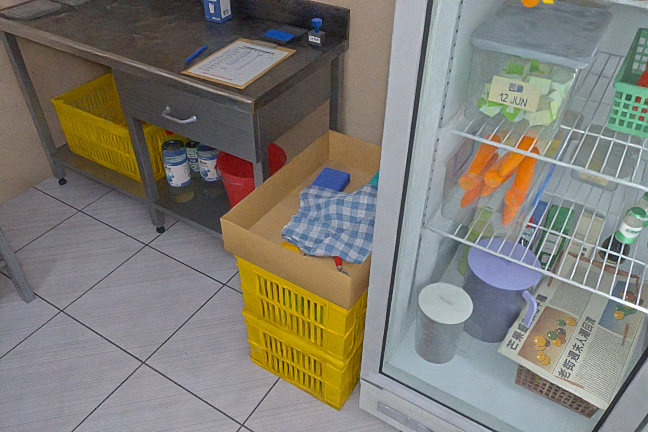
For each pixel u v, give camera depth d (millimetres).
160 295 2002
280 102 1693
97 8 2058
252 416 1631
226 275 2083
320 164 1758
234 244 1411
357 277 1257
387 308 1244
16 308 1946
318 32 1781
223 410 1646
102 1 2120
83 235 2252
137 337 1854
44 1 2112
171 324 1899
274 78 1611
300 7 1877
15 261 1851
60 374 1737
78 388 1699
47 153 2409
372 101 1970
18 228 2281
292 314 1478
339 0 1814
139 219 2335
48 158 2431
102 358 1786
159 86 1688
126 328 1883
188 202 2157
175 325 1896
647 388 963
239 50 1758
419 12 805
